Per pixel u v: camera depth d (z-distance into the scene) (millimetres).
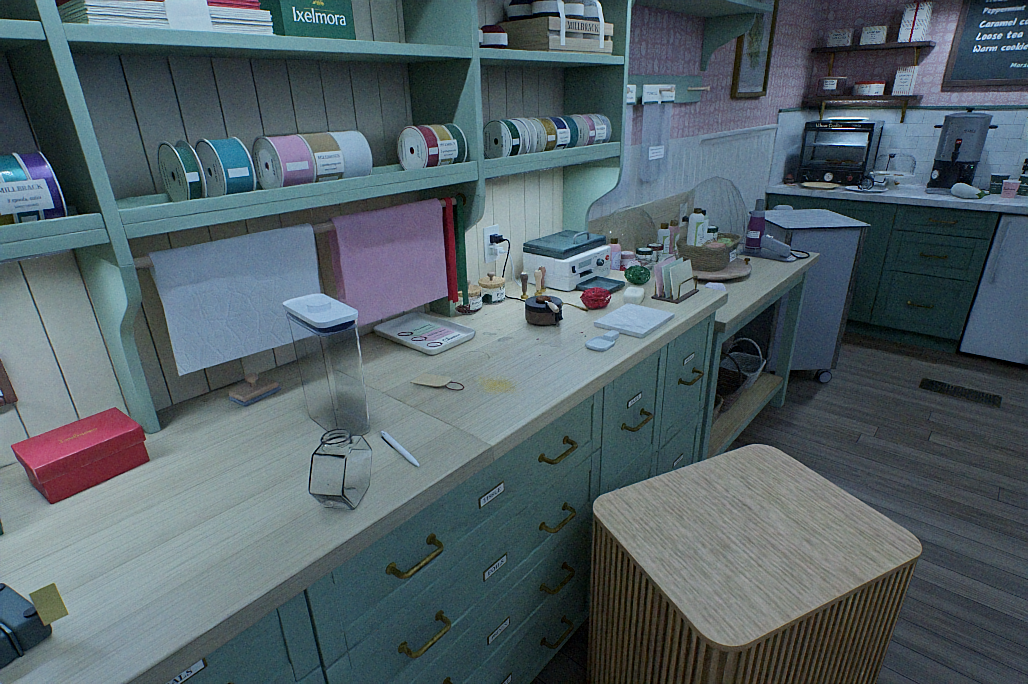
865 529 1254
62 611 688
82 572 789
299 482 963
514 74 1746
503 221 1871
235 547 826
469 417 1146
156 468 1010
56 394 1054
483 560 1181
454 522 1074
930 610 1785
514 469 1186
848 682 1269
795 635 1074
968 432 2692
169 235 1132
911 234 3373
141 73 1033
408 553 996
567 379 1289
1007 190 3174
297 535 846
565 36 1611
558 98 1930
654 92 2292
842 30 3620
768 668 1083
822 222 2892
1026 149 3351
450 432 1096
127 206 979
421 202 1371
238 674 786
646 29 2257
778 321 3007
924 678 1580
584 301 1769
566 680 1599
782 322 3010
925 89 3570
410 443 1064
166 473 995
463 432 1095
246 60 1161
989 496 2271
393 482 958
